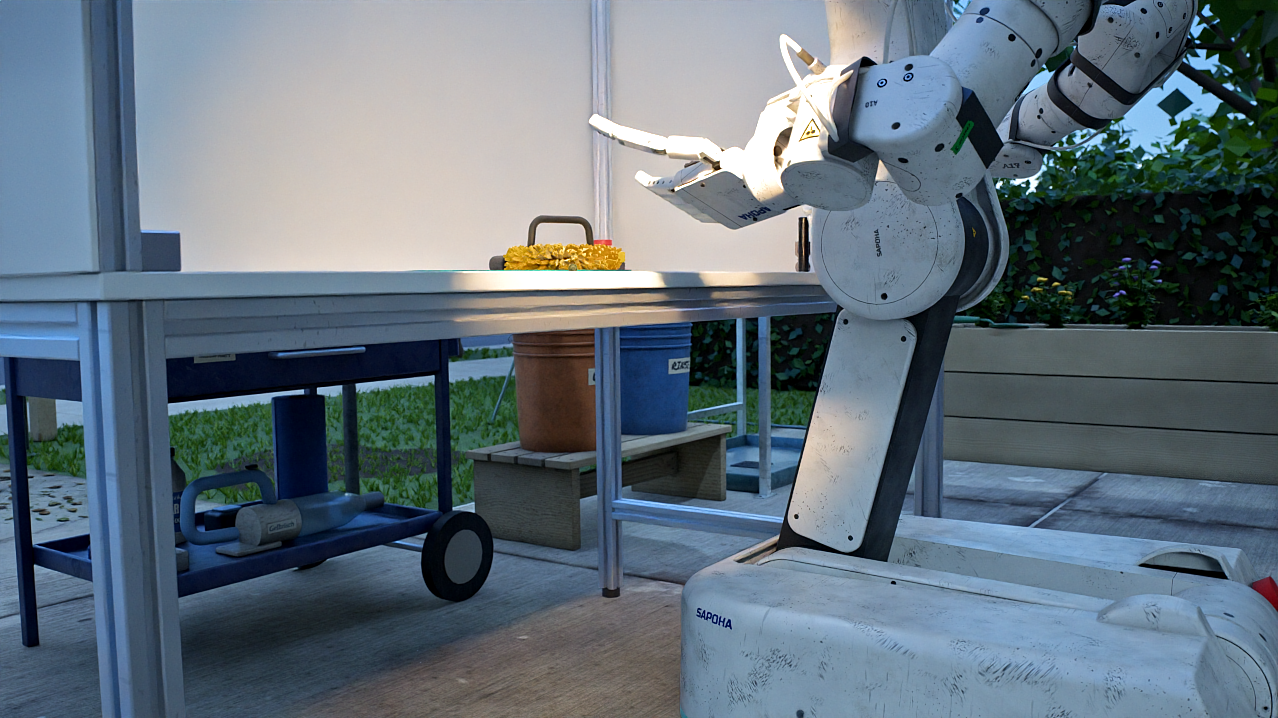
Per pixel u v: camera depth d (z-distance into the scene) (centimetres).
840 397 121.3
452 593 240.3
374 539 226.6
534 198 224.6
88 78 67.0
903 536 130.8
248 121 167.9
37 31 69.7
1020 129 149.5
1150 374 379.0
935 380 125.0
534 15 222.5
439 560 236.7
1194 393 371.2
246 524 220.1
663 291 123.0
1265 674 96.1
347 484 338.7
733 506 342.4
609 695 185.9
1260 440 360.4
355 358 220.3
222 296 75.7
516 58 218.5
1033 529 138.4
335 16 180.9
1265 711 96.3
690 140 97.0
